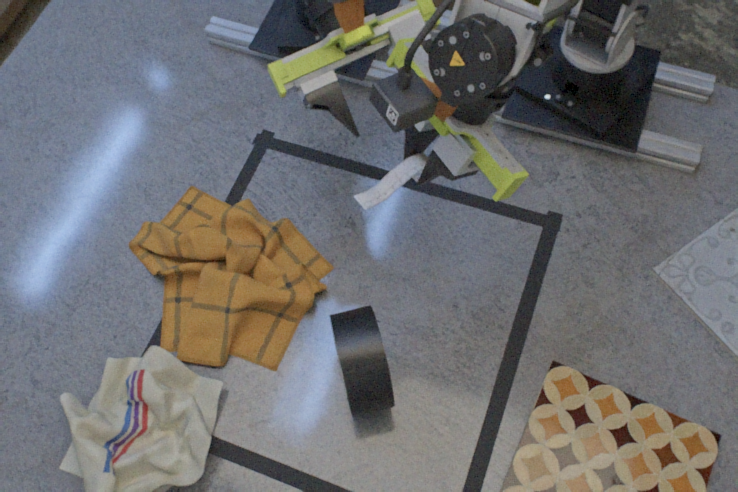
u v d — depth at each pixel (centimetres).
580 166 102.5
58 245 100.2
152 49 115.8
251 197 102.5
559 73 100.5
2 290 97.4
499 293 94.2
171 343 92.8
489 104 65.3
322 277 96.2
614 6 86.3
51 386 91.0
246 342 92.4
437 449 85.5
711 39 206.0
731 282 92.6
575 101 101.4
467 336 91.7
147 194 103.4
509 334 91.6
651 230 97.5
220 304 91.1
